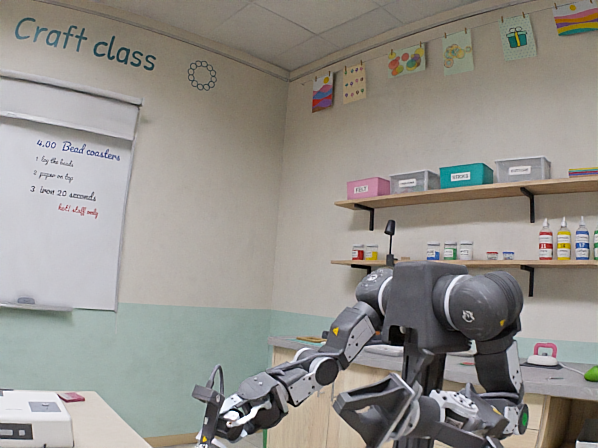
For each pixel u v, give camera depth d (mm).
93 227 2423
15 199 2078
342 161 2925
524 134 1933
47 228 2223
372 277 938
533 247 1876
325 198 3019
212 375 734
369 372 1883
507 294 626
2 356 2017
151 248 2703
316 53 3130
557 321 1740
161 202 2747
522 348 1866
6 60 1953
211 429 710
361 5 2416
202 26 2768
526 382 1295
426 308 728
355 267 2549
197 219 2930
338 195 2926
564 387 1180
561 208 1769
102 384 2449
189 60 2843
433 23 2389
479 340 644
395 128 2596
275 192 3382
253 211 3244
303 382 800
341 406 454
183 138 2843
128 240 2595
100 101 2339
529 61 1892
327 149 3047
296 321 3124
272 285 3363
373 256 2505
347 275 2800
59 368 2264
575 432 1548
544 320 1794
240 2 2465
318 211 3060
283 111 3434
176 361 2811
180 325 2839
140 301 2648
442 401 504
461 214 2210
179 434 2794
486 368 651
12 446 734
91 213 2412
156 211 2724
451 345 729
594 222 1629
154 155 2703
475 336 641
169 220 2788
